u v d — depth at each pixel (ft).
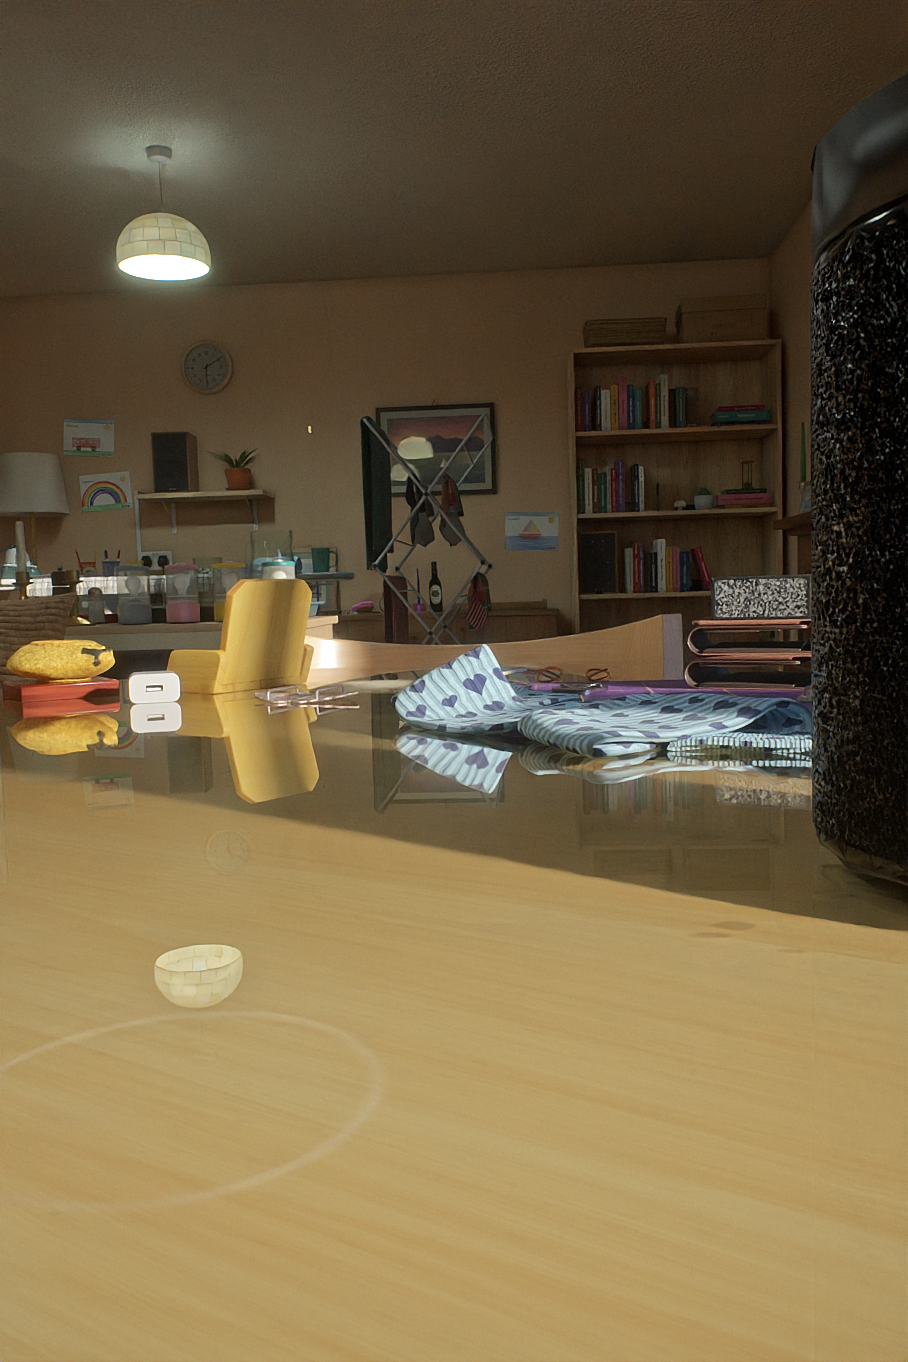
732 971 0.782
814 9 9.377
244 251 15.482
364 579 17.391
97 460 17.554
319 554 17.342
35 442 17.605
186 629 7.793
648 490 16.834
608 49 9.968
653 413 15.805
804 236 14.467
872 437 0.867
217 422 17.361
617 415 15.845
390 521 12.367
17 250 15.137
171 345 17.316
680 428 15.714
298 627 3.084
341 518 17.339
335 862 1.134
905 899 0.943
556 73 10.403
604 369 16.735
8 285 16.788
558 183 13.239
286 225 14.447
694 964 0.798
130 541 17.622
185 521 17.529
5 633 6.935
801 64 10.371
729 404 16.640
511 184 13.225
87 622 8.025
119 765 1.846
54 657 2.859
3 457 16.562
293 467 17.329
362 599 17.419
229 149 11.939
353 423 17.203
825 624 0.955
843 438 0.905
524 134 11.779
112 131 11.391
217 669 2.883
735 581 2.514
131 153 11.967
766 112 11.410
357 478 17.268
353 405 17.180
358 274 16.766
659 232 15.198
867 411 0.874
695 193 13.719
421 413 17.068
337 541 17.373
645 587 16.957
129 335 17.352
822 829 0.975
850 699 0.911
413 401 17.106
